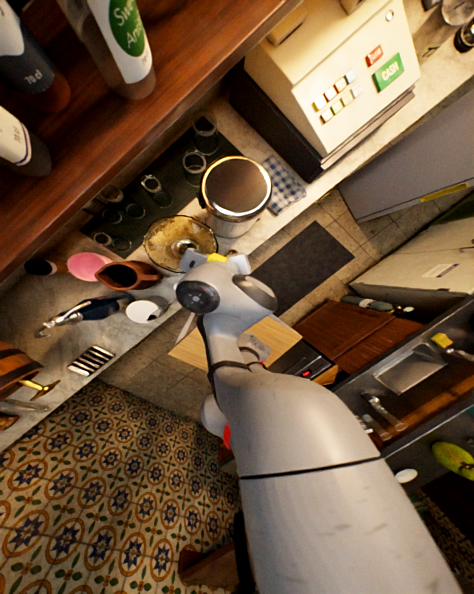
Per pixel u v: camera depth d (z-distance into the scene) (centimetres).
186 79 25.6
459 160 83.8
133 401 178.3
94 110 25.6
